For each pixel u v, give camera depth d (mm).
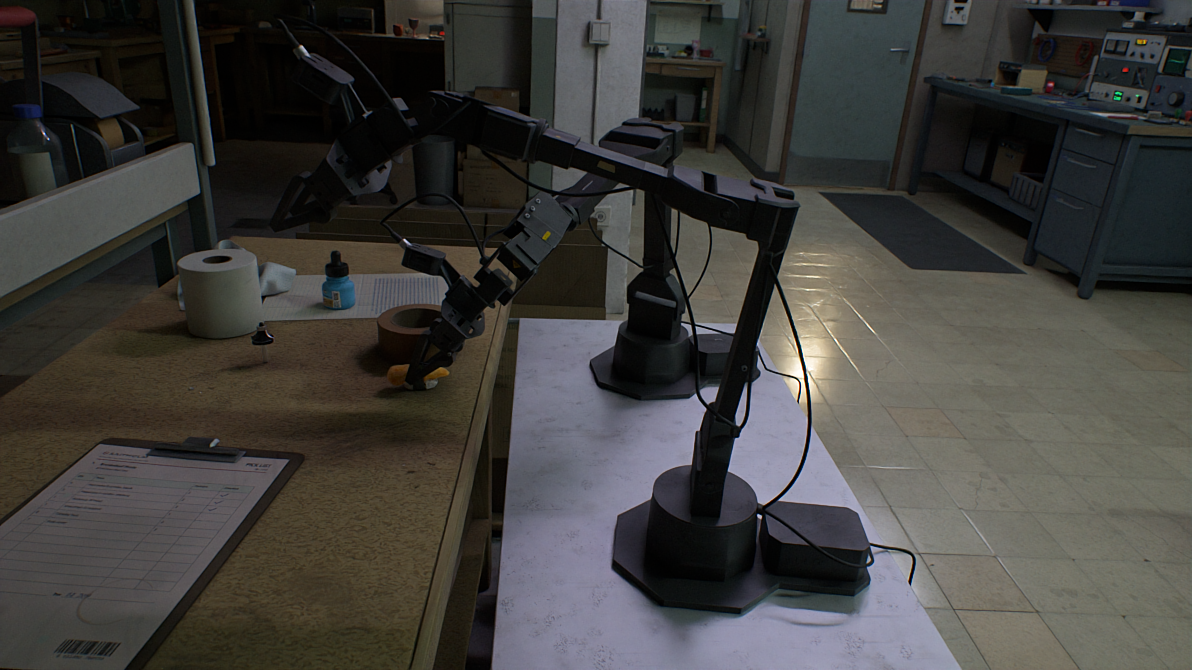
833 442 2553
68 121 1325
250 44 6724
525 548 951
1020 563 2042
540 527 990
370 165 811
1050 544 2123
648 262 1321
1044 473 2451
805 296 3820
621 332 1367
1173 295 4131
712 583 899
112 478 822
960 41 5765
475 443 931
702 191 752
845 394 2874
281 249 1550
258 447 898
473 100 761
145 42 5218
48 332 2999
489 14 4875
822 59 5785
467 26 4898
